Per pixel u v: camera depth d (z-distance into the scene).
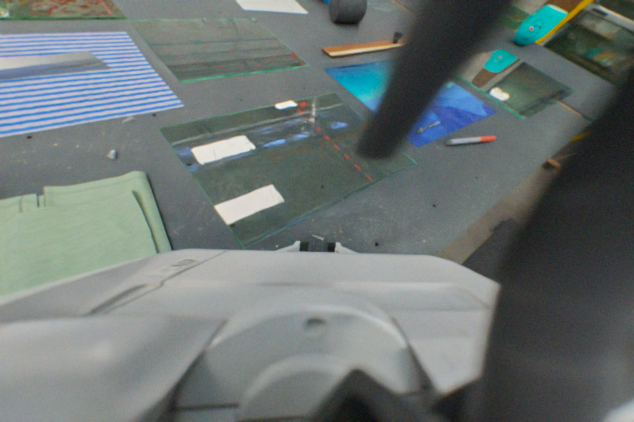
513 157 0.314
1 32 0.230
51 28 0.250
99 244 0.141
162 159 0.192
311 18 0.422
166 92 0.234
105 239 0.143
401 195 0.229
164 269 0.061
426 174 0.254
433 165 0.266
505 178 0.283
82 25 0.264
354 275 0.065
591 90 0.558
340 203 0.207
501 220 1.285
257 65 0.299
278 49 0.333
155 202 0.168
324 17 0.438
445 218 0.225
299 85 0.295
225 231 0.170
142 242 0.145
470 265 1.066
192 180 0.187
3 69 0.192
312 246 0.178
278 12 0.404
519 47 0.628
